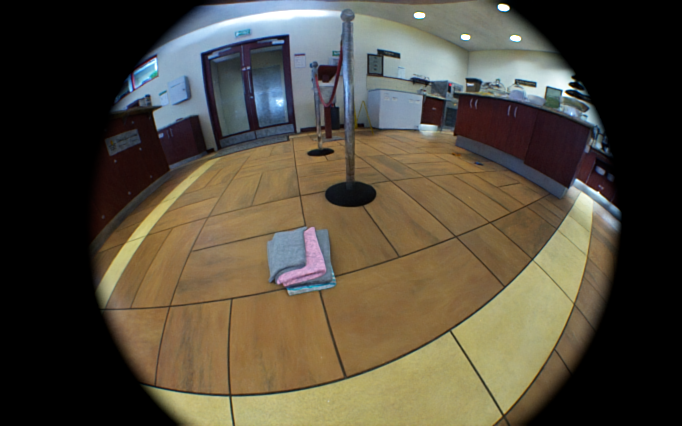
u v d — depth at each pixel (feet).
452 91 10.313
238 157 6.536
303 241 1.938
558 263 1.597
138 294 1.212
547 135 3.296
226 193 3.556
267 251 2.066
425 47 9.145
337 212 2.779
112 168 2.177
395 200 3.071
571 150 2.595
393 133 9.760
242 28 5.257
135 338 0.758
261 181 3.971
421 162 4.981
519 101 3.665
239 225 2.533
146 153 3.907
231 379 0.864
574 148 2.464
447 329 1.264
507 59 6.909
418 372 1.001
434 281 1.704
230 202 3.179
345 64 1.866
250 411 0.690
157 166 4.730
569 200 3.559
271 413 0.716
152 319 1.039
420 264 1.905
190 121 6.741
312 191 3.394
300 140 8.253
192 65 5.338
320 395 0.884
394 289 1.660
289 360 1.092
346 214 2.730
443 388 0.858
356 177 3.922
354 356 1.148
